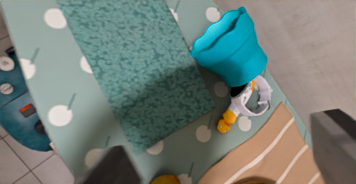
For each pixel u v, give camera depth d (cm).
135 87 29.4
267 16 36.6
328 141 5.1
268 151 36.0
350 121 5.0
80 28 27.9
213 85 33.9
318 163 6.3
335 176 5.1
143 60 30.2
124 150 7.5
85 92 27.4
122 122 28.4
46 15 26.9
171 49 31.8
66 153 26.0
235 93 32.2
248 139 34.9
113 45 29.0
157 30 31.4
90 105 27.5
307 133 39.4
